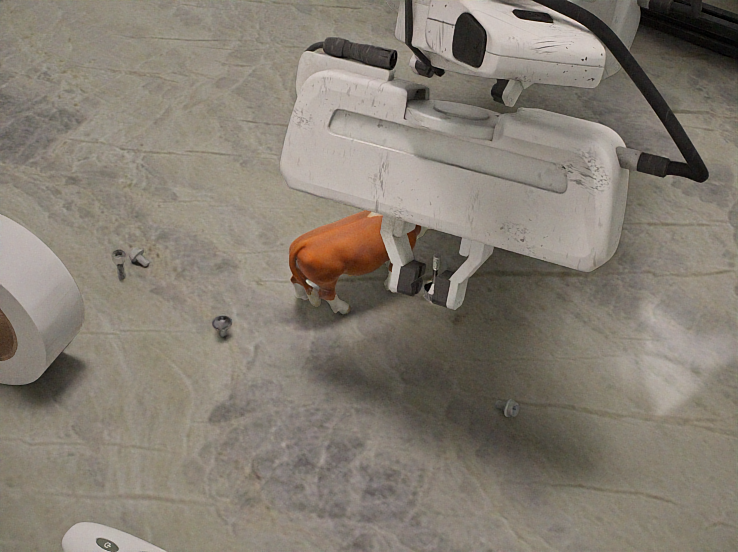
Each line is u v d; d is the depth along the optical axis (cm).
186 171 95.8
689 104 104.8
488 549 70.0
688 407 78.6
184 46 109.6
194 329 82.7
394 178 65.0
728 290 87.1
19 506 71.4
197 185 94.5
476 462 74.8
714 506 72.8
